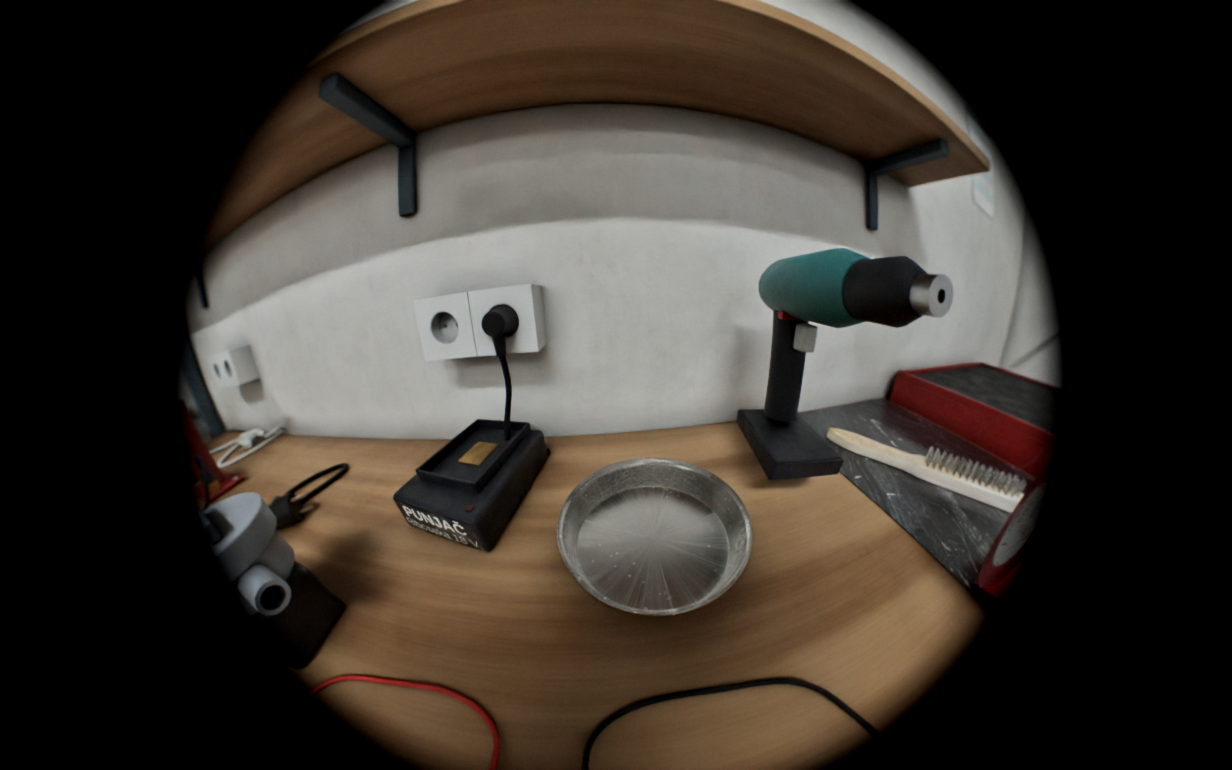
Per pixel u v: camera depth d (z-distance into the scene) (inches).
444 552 6.70
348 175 8.01
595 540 7.28
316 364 11.33
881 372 15.68
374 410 12.92
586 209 10.70
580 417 14.31
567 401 13.91
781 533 7.18
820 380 15.14
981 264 13.00
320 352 11.13
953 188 10.24
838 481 8.92
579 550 6.91
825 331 13.92
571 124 9.09
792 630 4.14
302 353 10.90
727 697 3.04
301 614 2.54
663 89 7.69
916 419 12.21
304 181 7.14
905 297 3.28
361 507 7.76
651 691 3.40
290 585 2.63
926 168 7.59
